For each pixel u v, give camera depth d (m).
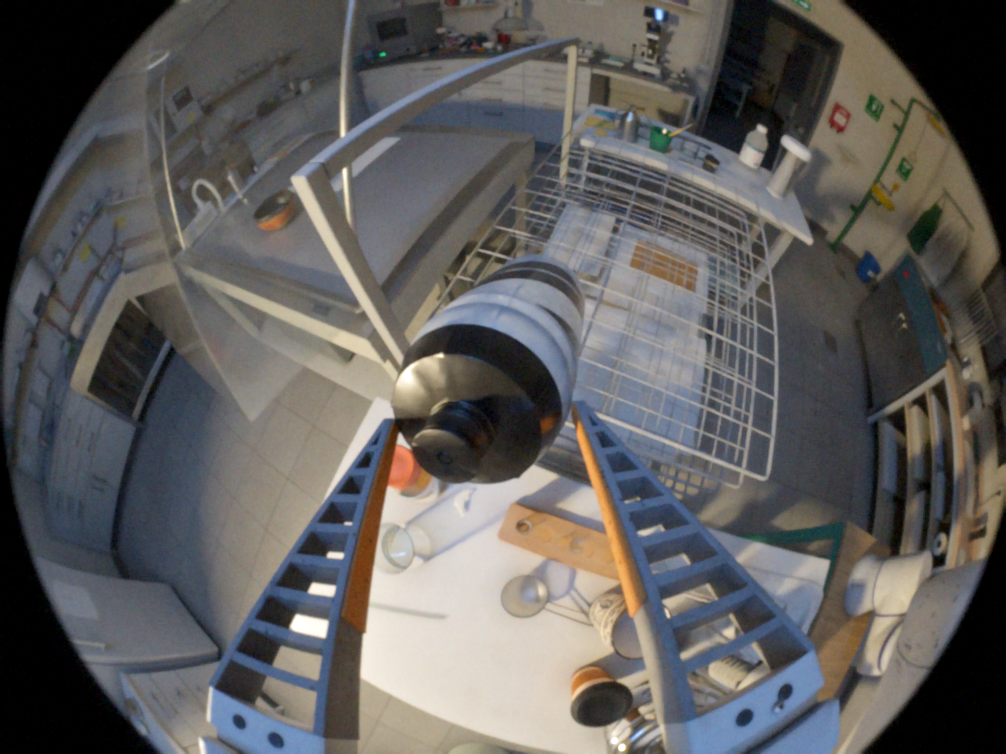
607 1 1.205
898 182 0.890
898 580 0.256
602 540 0.404
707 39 1.165
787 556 0.422
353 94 2.096
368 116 2.452
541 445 0.115
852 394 1.424
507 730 0.334
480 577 0.454
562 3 1.349
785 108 3.407
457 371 0.108
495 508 0.497
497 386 0.107
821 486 1.224
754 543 0.443
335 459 1.391
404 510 0.496
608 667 0.381
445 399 0.114
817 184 1.698
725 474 1.310
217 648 0.869
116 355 1.340
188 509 1.244
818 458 1.289
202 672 0.602
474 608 0.433
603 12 1.329
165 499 1.250
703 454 0.444
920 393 0.816
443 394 0.113
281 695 0.853
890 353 1.148
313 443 1.421
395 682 0.372
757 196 0.852
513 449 0.118
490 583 0.450
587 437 0.112
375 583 0.447
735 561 0.063
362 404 1.496
